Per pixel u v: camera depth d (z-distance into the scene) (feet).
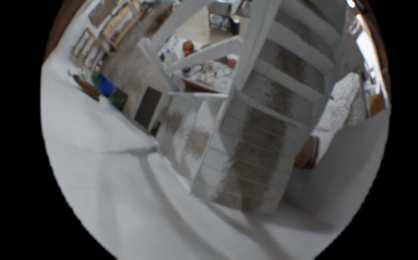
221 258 0.524
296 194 3.040
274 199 2.343
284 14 2.166
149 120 6.252
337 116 2.563
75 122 1.125
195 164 3.344
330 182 1.609
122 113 6.283
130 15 9.227
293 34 1.996
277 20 2.017
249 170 2.730
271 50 2.476
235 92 2.805
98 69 7.201
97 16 4.636
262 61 2.425
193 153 3.463
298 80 2.275
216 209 2.122
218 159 2.851
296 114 2.595
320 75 2.313
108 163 1.413
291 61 2.397
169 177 2.850
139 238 0.408
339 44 1.496
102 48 6.757
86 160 0.815
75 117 1.232
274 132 3.066
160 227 0.864
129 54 8.087
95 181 0.682
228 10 6.639
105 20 6.031
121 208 0.709
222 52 2.009
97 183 0.694
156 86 6.992
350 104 1.864
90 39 5.094
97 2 3.615
